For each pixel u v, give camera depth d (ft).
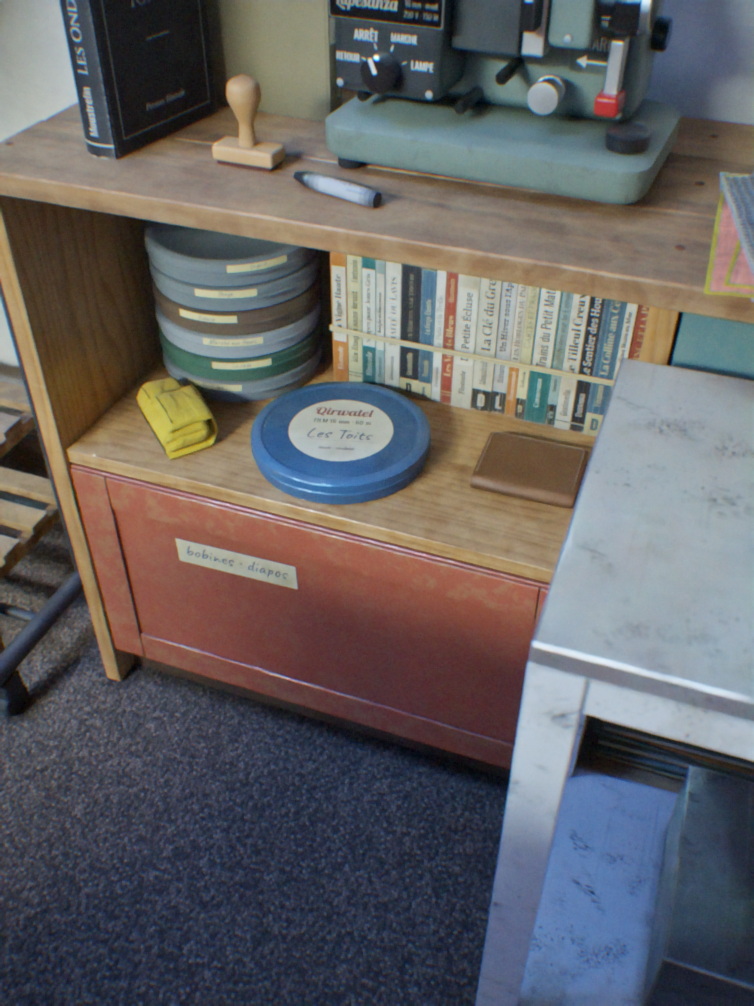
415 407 3.610
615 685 1.615
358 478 3.284
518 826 1.942
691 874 2.562
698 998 2.449
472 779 4.006
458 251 2.448
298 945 3.473
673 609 1.669
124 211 2.734
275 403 3.625
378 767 4.048
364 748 4.120
